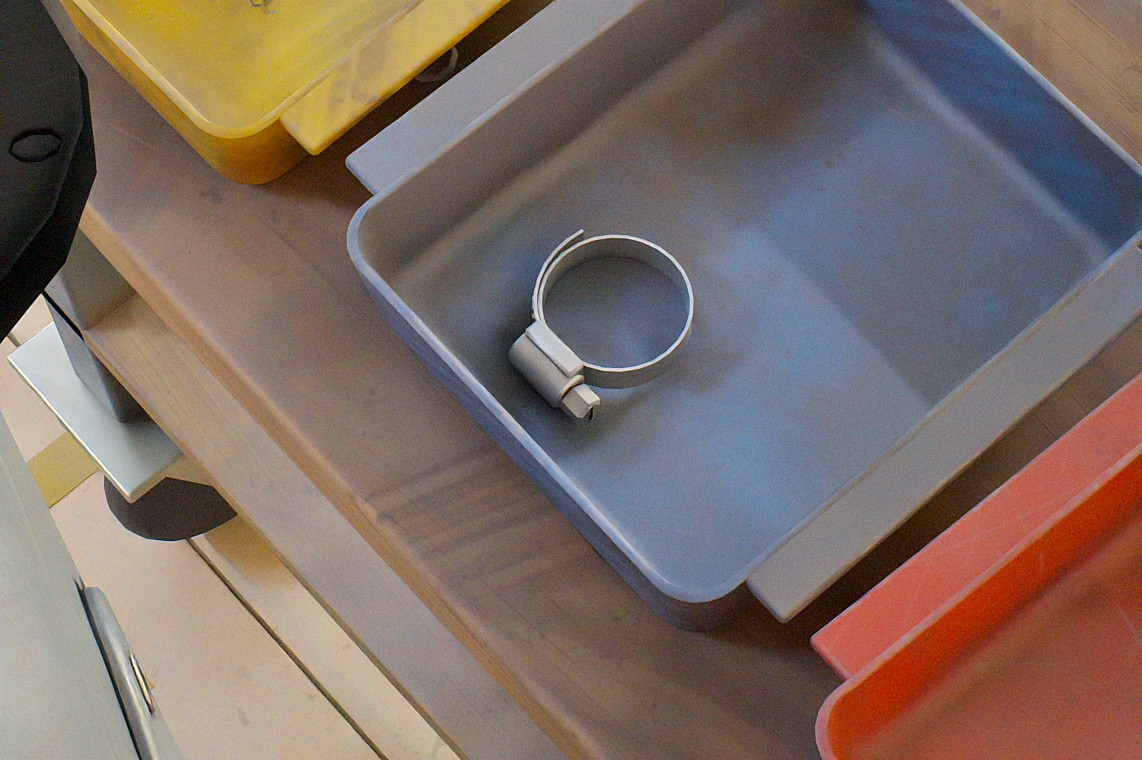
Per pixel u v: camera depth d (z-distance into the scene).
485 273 0.714
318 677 1.573
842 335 0.697
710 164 0.723
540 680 0.666
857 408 0.687
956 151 0.718
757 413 0.689
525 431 0.656
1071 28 0.736
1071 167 0.694
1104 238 0.697
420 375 0.707
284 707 1.564
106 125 0.750
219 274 0.726
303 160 0.739
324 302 0.719
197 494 1.554
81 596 0.182
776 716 0.656
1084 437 0.642
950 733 0.645
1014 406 0.647
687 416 0.690
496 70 0.703
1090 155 0.684
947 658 0.644
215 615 1.594
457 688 1.249
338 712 1.561
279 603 1.595
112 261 0.752
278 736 1.556
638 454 0.687
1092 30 0.736
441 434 0.699
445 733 1.240
